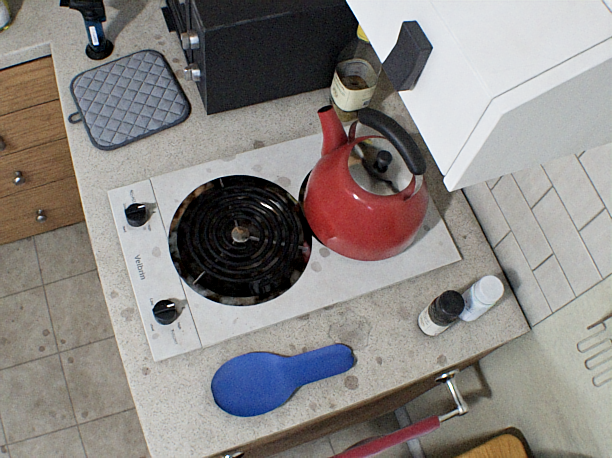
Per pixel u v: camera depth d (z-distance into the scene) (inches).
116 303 35.67
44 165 58.47
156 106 41.41
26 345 68.04
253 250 36.83
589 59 6.56
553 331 35.71
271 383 34.42
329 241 36.57
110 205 38.35
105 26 44.72
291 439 48.12
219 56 36.17
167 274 36.33
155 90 41.99
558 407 37.01
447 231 39.66
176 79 43.13
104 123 40.40
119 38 44.31
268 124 42.26
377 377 35.51
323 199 35.33
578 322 32.99
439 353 36.53
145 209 36.84
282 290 36.64
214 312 35.66
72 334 69.35
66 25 44.45
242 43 35.86
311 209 36.52
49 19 44.58
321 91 44.02
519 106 6.83
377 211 33.92
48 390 66.17
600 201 28.56
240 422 33.55
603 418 32.42
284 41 37.11
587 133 8.54
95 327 70.06
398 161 34.27
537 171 33.01
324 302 36.67
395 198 33.93
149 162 39.98
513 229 37.05
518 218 36.19
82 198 38.37
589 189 29.12
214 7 34.60
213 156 40.69
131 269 36.20
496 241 39.41
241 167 40.01
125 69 42.53
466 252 39.69
